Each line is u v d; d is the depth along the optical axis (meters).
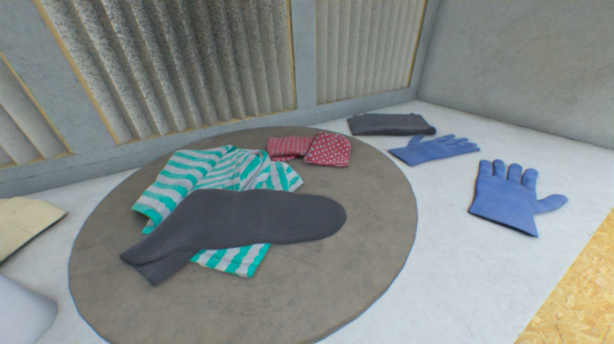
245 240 0.224
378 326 0.222
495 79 0.664
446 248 0.297
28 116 0.394
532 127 0.625
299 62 0.576
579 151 0.513
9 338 0.201
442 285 0.255
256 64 0.551
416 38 0.762
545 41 0.555
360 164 0.357
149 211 0.243
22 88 0.375
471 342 0.209
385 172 0.336
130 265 0.210
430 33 0.772
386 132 0.599
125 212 0.274
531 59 0.586
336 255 0.214
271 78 0.589
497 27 0.625
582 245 0.297
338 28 0.599
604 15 0.472
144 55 0.436
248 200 0.261
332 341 0.212
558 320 0.920
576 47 0.516
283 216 0.251
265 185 0.306
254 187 0.276
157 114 0.490
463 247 0.298
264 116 0.596
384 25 0.681
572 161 0.477
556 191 0.393
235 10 0.469
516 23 0.590
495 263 0.277
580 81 0.527
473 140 0.575
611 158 0.483
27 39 0.337
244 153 0.341
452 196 0.388
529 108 0.619
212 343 0.156
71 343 0.215
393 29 0.701
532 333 0.883
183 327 0.165
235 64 0.537
